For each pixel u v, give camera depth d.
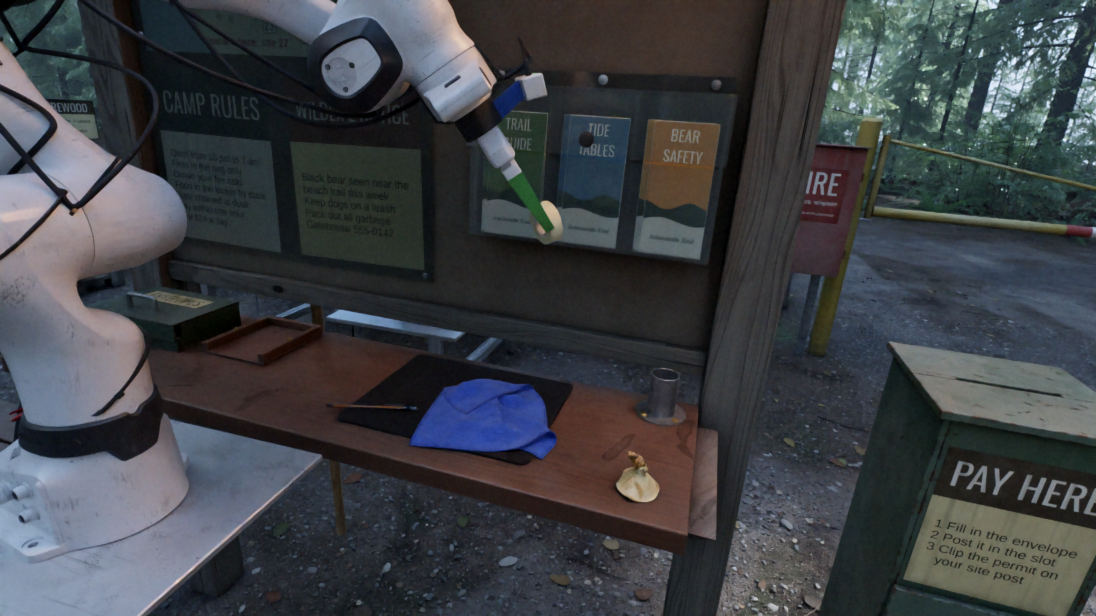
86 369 0.540
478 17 0.914
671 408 0.915
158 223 0.583
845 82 11.206
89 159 0.542
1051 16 16.611
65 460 0.556
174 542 0.591
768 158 0.810
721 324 0.904
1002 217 10.366
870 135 3.143
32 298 0.485
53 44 18.537
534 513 0.726
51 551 0.560
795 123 0.786
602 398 0.976
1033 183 9.479
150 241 0.580
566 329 1.017
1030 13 15.767
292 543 1.805
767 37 0.766
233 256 1.230
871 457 0.911
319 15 0.669
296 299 1.189
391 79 0.594
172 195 0.608
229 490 0.674
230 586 1.623
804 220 3.088
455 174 1.010
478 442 0.812
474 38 0.926
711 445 0.916
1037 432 0.647
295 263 1.183
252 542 1.797
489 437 0.821
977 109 20.492
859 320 4.353
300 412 0.871
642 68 0.861
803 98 0.774
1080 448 0.647
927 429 0.724
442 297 1.096
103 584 0.535
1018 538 0.698
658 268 0.947
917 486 0.727
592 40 0.871
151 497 0.613
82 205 0.510
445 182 1.020
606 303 0.995
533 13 0.886
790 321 4.218
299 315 3.224
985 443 0.677
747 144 0.813
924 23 17.762
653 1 0.829
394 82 0.600
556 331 1.022
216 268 1.239
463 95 0.562
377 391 0.942
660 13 0.831
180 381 0.940
